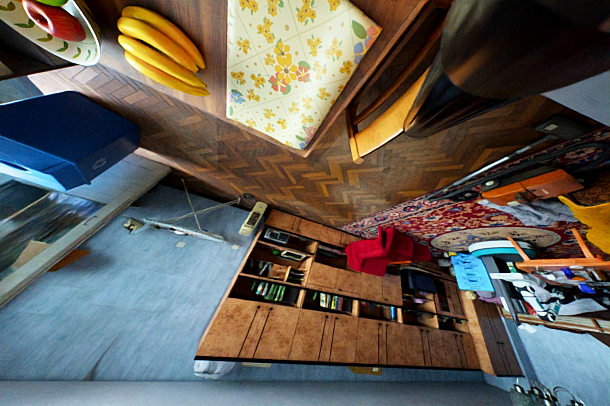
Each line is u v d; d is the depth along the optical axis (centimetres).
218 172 196.7
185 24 35.9
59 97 121.2
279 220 248.6
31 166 104.4
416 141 117.0
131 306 172.1
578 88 33.9
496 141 107.3
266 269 244.6
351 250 260.0
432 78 7.7
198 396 148.1
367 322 232.3
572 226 172.5
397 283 290.9
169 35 35.9
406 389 234.5
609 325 251.9
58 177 117.6
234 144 150.4
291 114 49.7
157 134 156.0
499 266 220.3
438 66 6.8
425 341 259.0
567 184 106.4
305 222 267.5
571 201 108.8
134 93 121.1
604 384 253.7
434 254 328.2
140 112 135.9
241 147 152.4
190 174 212.1
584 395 261.3
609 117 37.3
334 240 275.7
